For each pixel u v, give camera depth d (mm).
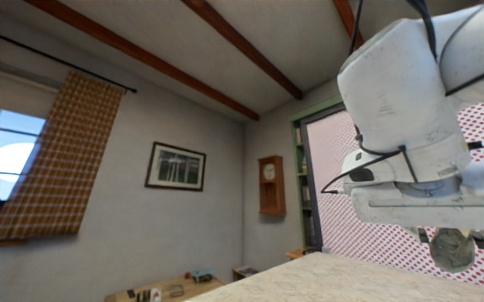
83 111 1252
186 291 1231
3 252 938
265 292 437
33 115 1215
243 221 2176
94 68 1453
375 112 184
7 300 911
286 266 628
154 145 1623
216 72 1651
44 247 1039
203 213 1833
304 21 1182
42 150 1054
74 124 1210
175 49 1413
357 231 758
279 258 1669
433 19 161
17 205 942
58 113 1140
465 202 196
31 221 971
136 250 1350
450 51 156
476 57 134
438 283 508
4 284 916
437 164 175
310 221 1342
